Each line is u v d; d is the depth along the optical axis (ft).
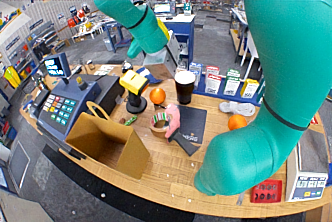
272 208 0.927
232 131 0.533
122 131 1.192
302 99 0.215
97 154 1.477
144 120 1.842
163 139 1.645
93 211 3.207
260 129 0.479
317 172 0.779
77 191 3.616
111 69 2.762
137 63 8.308
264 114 0.455
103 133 1.543
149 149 1.573
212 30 11.822
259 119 0.505
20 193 2.800
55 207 3.000
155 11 5.072
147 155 1.458
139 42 0.894
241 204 1.060
